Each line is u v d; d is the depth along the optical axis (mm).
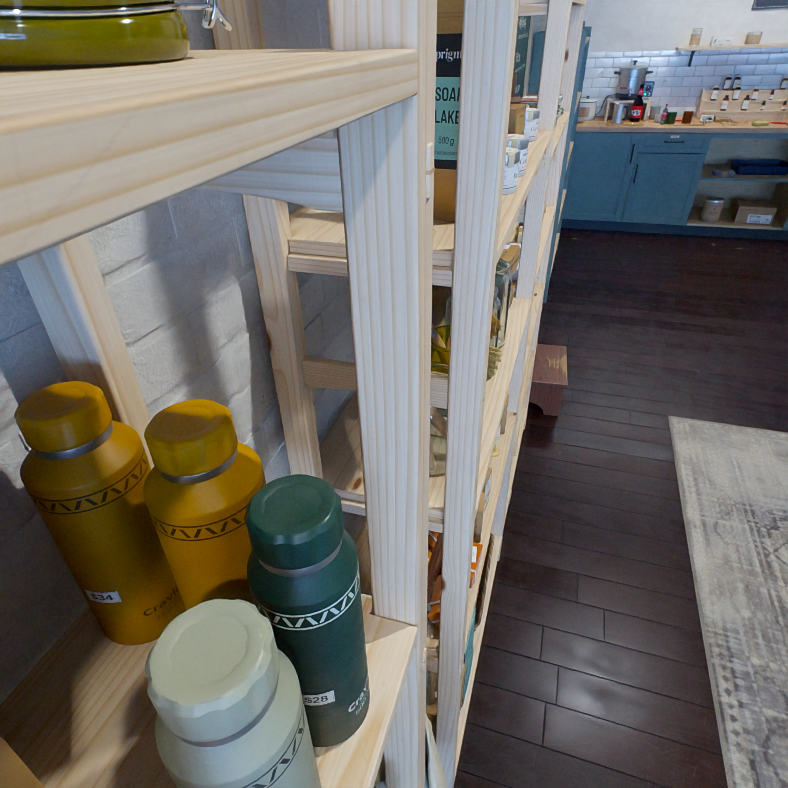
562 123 1768
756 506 2297
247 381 745
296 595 313
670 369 3202
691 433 2703
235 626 252
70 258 388
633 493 2381
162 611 473
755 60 4737
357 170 283
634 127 4711
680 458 2554
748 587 1978
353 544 346
